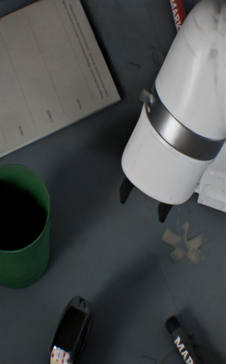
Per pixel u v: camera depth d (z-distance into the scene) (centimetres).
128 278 103.3
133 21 115.8
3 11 116.0
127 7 116.5
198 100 78.2
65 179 107.6
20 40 113.8
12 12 115.3
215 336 101.0
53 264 103.7
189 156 80.7
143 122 82.4
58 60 112.8
